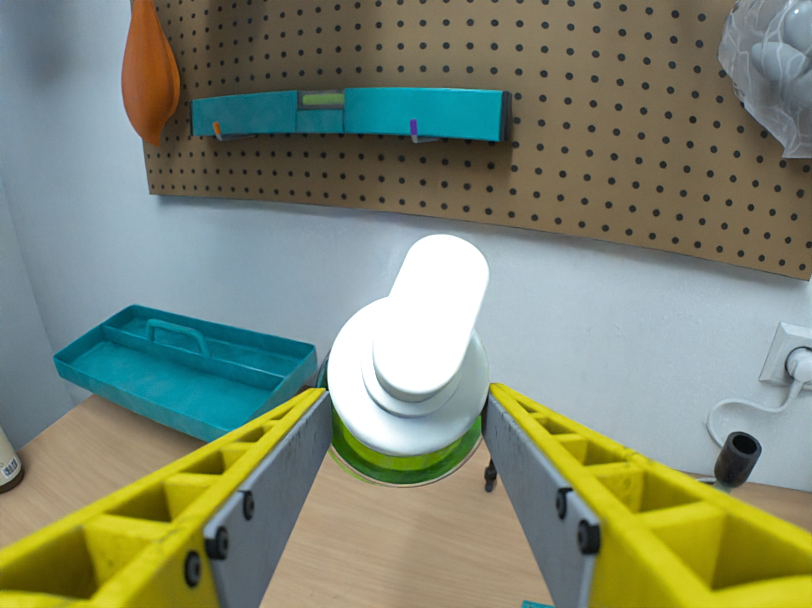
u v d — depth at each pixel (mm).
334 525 528
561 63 416
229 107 531
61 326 1082
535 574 461
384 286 635
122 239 814
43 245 961
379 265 624
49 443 611
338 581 460
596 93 416
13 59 740
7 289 1012
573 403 602
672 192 427
